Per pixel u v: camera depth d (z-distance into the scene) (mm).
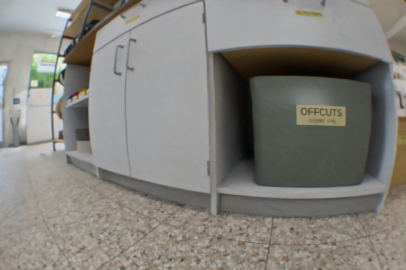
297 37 291
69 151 991
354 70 360
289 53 380
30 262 97
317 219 341
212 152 443
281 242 295
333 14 222
